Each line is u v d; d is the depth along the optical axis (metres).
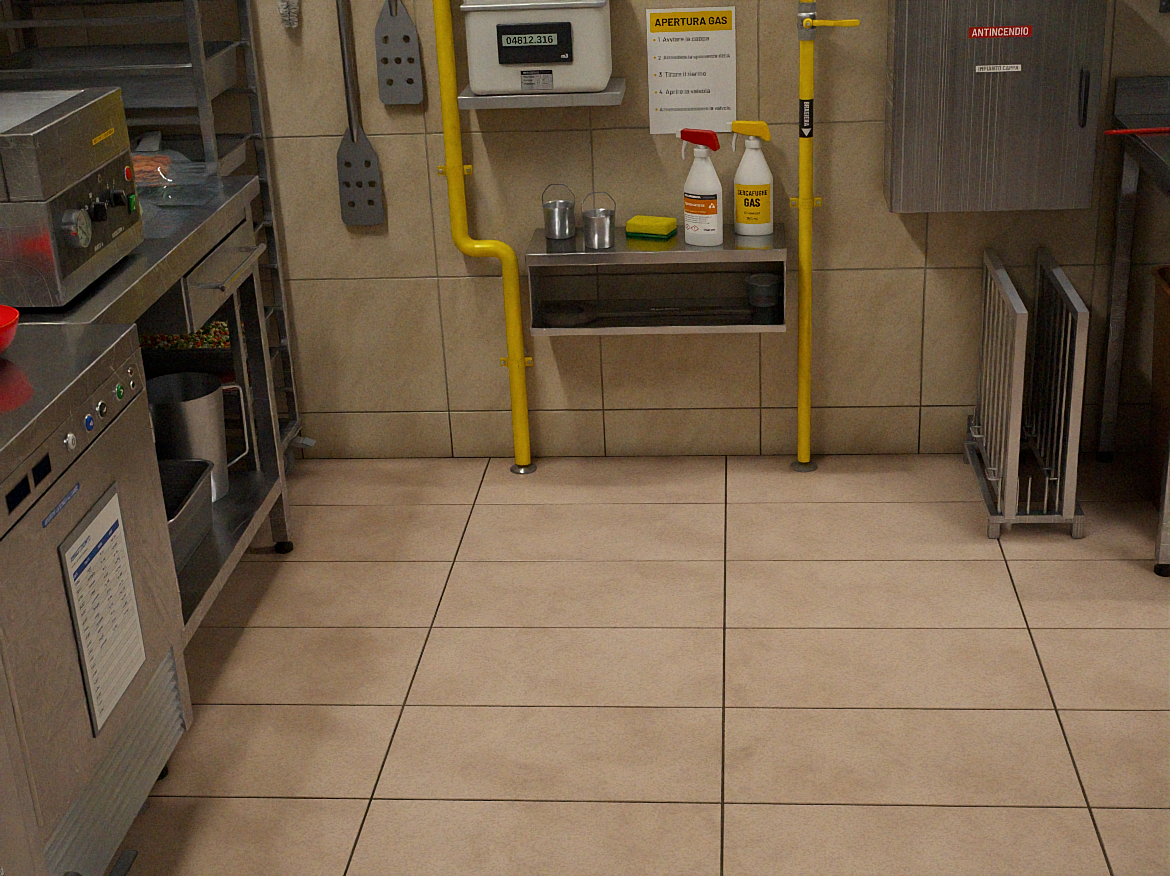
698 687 3.183
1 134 2.543
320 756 3.019
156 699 2.707
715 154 3.928
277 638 3.442
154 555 2.659
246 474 3.763
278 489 3.731
